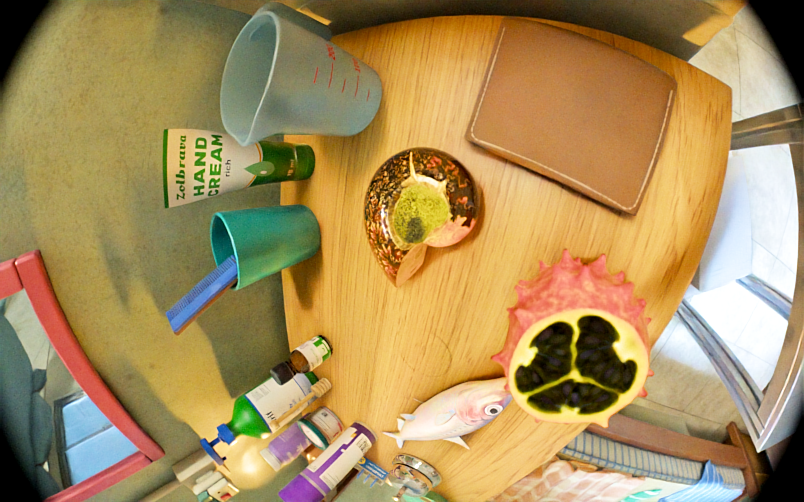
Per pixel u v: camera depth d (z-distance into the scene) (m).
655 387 0.589
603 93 0.082
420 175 0.139
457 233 0.141
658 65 0.063
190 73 0.138
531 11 0.106
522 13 0.113
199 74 0.146
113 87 0.082
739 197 0.208
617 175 0.092
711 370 0.412
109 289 0.132
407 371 0.234
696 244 0.079
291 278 0.301
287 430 0.366
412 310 0.209
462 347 0.192
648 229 0.099
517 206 0.142
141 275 0.163
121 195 0.127
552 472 0.503
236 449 0.329
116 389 0.138
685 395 0.492
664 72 0.057
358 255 0.225
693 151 0.068
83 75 0.052
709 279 0.305
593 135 0.093
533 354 0.085
